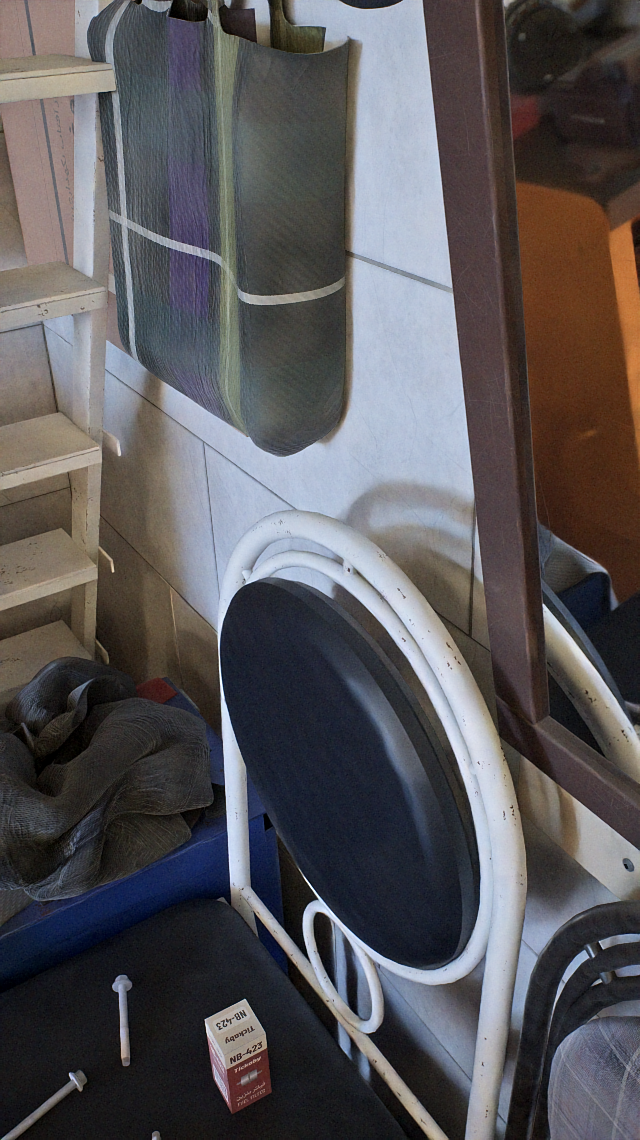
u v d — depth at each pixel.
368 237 0.840
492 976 0.747
